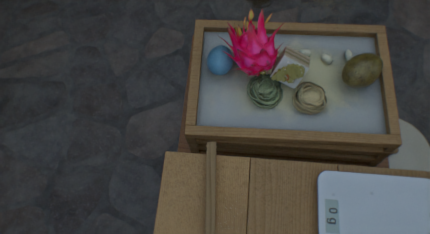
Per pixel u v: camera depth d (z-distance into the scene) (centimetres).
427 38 182.9
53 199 156.1
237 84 89.0
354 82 83.0
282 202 73.5
